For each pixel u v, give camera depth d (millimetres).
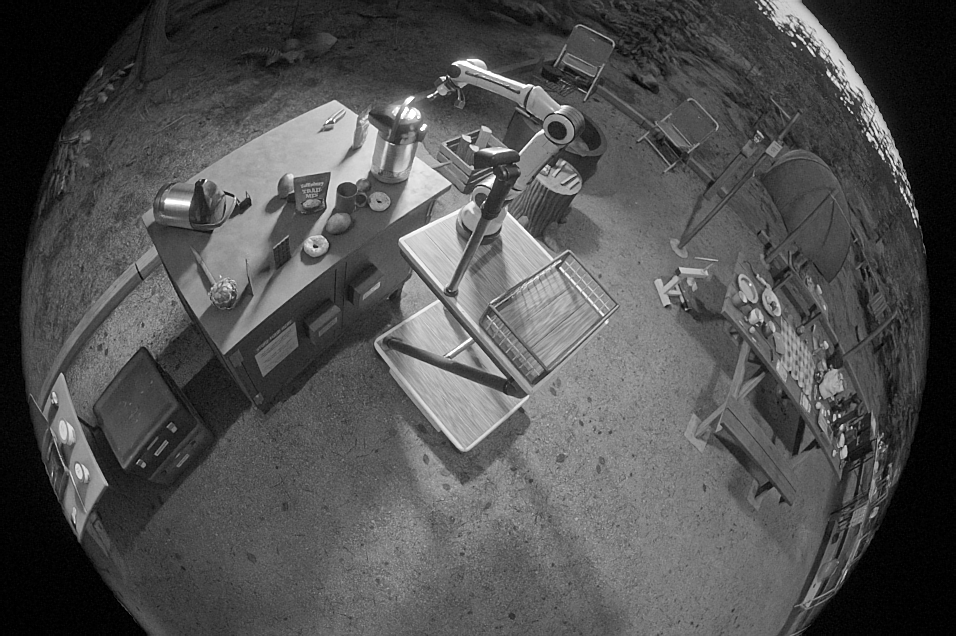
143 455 1164
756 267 4036
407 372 2147
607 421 2515
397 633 1582
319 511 1805
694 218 3967
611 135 4217
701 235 3854
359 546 1780
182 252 1216
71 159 1445
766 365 2203
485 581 1858
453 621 1696
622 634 1820
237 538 1575
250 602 1408
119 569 1020
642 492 2345
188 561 1375
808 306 4265
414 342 2236
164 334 1909
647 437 2544
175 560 1336
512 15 5252
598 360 2708
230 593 1387
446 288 1429
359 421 2093
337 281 1588
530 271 1587
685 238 3470
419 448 2121
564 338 1476
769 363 2184
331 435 2012
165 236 1215
